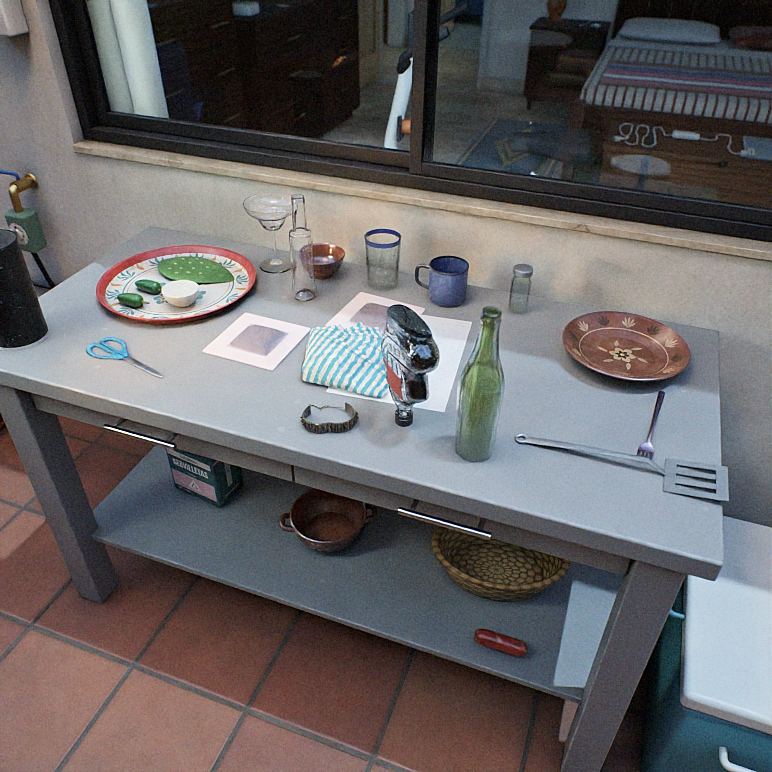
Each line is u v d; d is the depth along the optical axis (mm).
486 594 1481
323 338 1226
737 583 1394
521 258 1491
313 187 1557
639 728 1504
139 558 1851
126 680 1577
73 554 1628
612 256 1418
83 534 1603
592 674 1244
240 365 1260
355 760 1443
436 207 1481
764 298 1360
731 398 1508
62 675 1584
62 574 1807
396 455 1075
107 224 1853
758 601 1361
